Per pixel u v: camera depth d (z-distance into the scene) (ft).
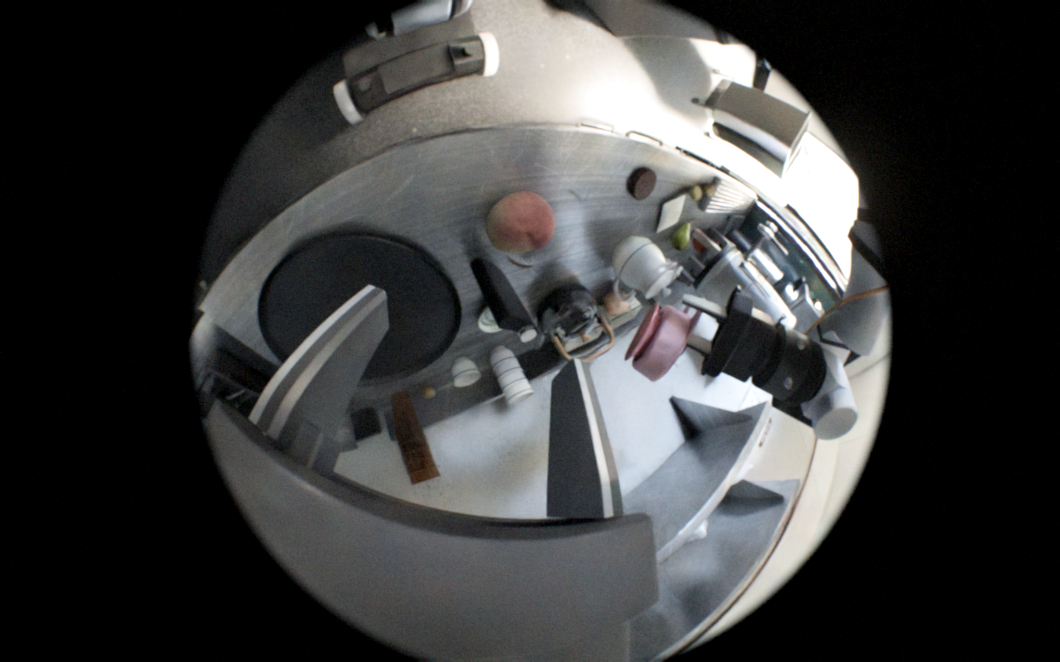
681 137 3.280
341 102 0.580
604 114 2.481
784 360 0.385
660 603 0.540
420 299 0.929
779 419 1.839
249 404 0.525
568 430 0.222
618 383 2.162
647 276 1.279
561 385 0.279
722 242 1.851
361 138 1.310
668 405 2.040
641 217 1.247
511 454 1.726
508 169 0.642
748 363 0.532
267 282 0.310
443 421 1.757
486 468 1.634
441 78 1.006
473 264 0.922
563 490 0.181
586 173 0.794
